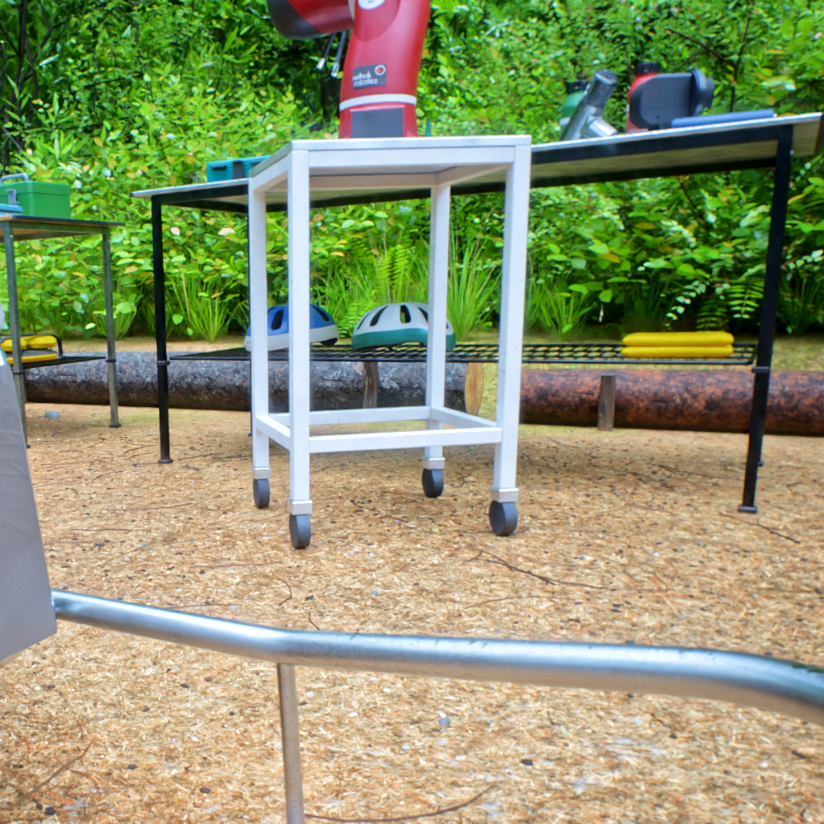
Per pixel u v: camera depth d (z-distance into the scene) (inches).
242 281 171.81
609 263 135.32
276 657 25.51
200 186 90.34
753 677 16.69
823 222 113.23
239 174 92.93
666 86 73.67
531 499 77.07
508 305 62.81
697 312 143.01
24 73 297.25
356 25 64.04
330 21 68.04
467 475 87.64
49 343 122.27
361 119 63.76
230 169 93.73
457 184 95.04
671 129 74.38
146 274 187.57
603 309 172.72
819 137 70.27
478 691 41.27
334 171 70.51
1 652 27.14
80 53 309.41
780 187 65.13
